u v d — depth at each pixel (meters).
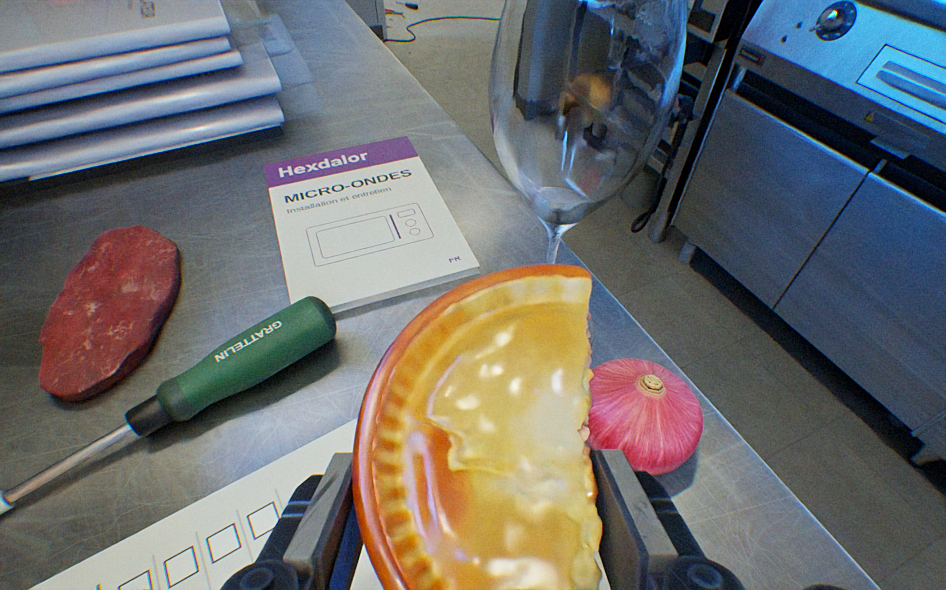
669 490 0.292
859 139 1.050
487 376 0.123
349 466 0.115
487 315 0.136
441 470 0.114
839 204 1.099
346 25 0.754
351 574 0.110
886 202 1.014
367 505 0.107
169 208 0.466
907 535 1.118
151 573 0.263
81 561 0.268
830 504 1.163
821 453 1.245
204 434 0.316
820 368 1.410
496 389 0.122
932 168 0.953
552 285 0.136
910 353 1.069
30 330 0.372
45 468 0.302
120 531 0.278
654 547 0.089
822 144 1.090
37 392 0.337
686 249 1.650
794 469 1.219
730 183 1.339
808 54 1.048
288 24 0.757
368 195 0.464
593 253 1.724
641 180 2.001
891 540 1.111
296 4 0.812
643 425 0.258
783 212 1.227
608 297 0.391
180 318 0.379
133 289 0.380
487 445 0.116
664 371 0.291
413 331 0.127
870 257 1.077
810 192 1.149
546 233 0.441
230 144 0.531
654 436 0.257
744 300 1.579
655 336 1.487
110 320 0.361
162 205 0.469
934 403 1.059
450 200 0.472
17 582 0.262
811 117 1.123
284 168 0.493
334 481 0.110
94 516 0.283
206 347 0.361
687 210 1.511
